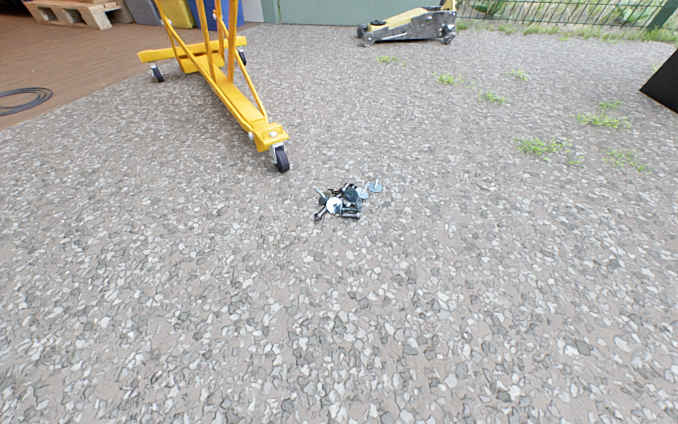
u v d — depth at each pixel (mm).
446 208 578
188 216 575
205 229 548
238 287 453
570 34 1521
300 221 559
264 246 513
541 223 543
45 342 395
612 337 386
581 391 341
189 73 1215
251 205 596
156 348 387
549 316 409
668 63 907
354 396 342
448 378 354
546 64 1223
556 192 608
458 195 607
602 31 1633
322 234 533
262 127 657
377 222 553
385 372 360
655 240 507
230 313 422
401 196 608
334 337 393
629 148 728
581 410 327
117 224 562
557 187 620
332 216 567
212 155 741
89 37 1748
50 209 598
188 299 440
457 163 694
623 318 404
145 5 1867
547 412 327
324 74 1182
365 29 1571
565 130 802
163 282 463
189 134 826
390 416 327
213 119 895
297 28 1836
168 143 790
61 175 688
